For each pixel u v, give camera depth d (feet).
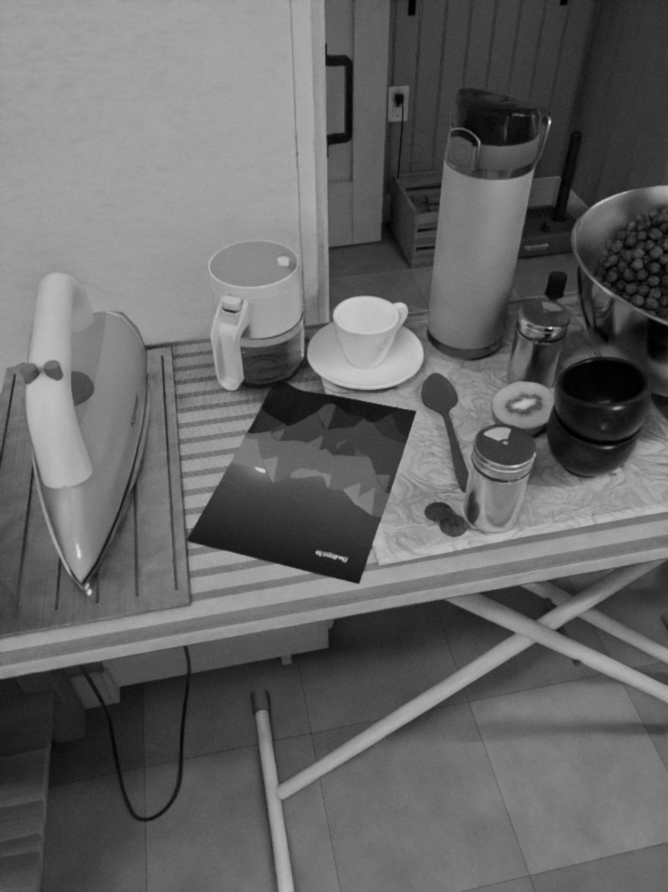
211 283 2.210
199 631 1.837
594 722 4.551
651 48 6.995
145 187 2.493
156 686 4.737
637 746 4.444
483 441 1.885
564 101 8.479
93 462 1.938
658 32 6.861
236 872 3.973
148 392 2.400
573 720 4.561
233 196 2.577
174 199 2.541
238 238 2.689
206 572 1.934
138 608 1.845
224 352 2.240
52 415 1.762
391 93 8.005
